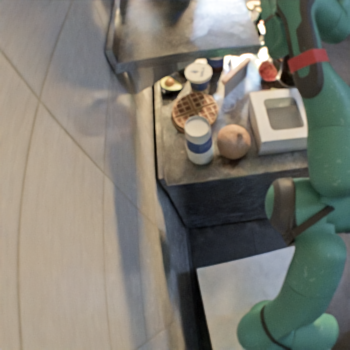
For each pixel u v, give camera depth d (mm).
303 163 950
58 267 258
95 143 418
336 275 437
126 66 537
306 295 458
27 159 231
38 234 233
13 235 194
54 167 283
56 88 298
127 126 630
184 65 659
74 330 255
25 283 196
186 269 1447
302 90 434
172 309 858
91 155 397
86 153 379
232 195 1194
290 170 951
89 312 303
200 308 1598
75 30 354
